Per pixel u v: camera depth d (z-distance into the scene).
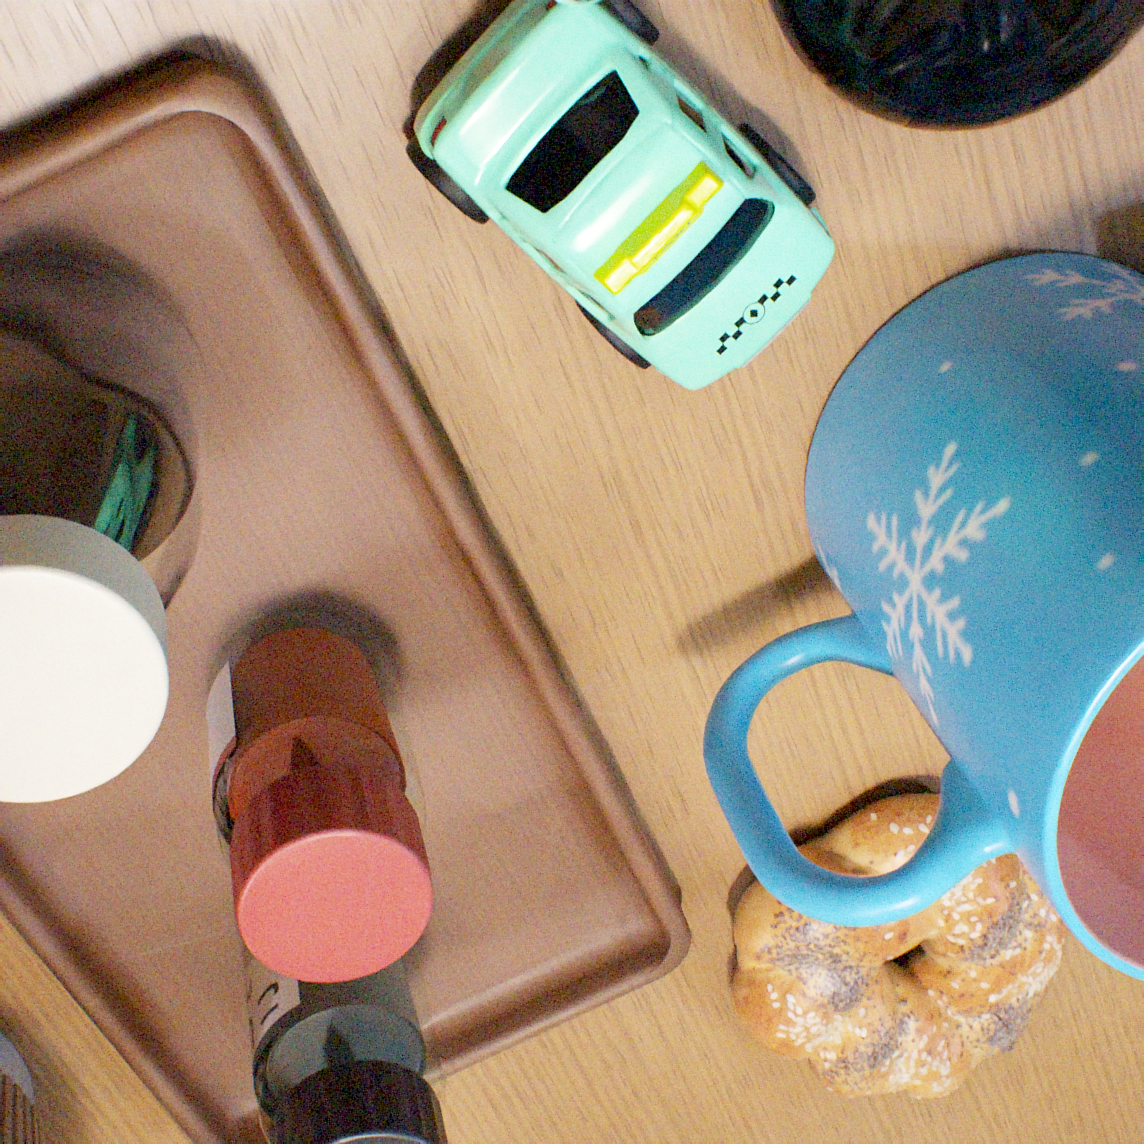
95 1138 0.442
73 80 0.316
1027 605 0.297
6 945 0.407
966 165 0.358
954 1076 0.454
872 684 0.420
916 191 0.359
